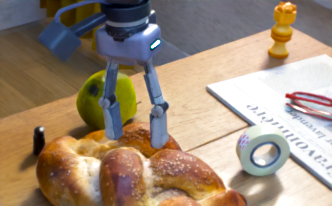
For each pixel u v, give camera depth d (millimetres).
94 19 800
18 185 945
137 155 887
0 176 956
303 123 1089
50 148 913
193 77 1173
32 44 2800
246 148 975
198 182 875
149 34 825
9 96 2529
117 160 871
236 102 1117
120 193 853
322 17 2219
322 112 1100
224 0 2467
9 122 1045
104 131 971
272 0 2331
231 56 1232
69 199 886
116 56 839
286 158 993
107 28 830
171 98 1123
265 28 2378
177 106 1108
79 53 2778
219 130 1070
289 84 1168
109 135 892
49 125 1047
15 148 1002
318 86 1170
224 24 2494
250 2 2394
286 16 1205
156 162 884
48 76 2642
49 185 895
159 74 1172
